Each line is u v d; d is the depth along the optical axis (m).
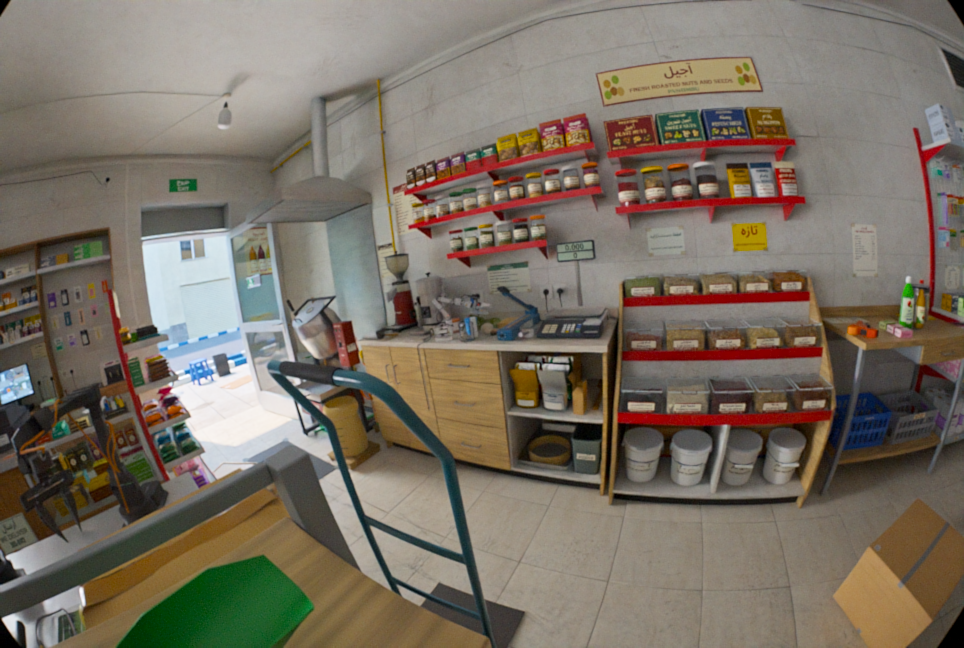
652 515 1.265
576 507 1.458
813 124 0.945
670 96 1.348
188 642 0.051
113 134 1.293
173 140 1.932
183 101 1.504
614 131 1.429
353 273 2.832
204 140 2.214
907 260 0.734
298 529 0.165
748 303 1.249
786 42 0.848
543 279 1.988
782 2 0.730
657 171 1.460
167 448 1.113
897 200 0.708
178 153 2.194
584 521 1.347
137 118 1.337
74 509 0.195
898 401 0.776
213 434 2.527
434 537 1.374
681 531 1.106
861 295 0.987
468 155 1.866
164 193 2.145
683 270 1.563
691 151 1.309
